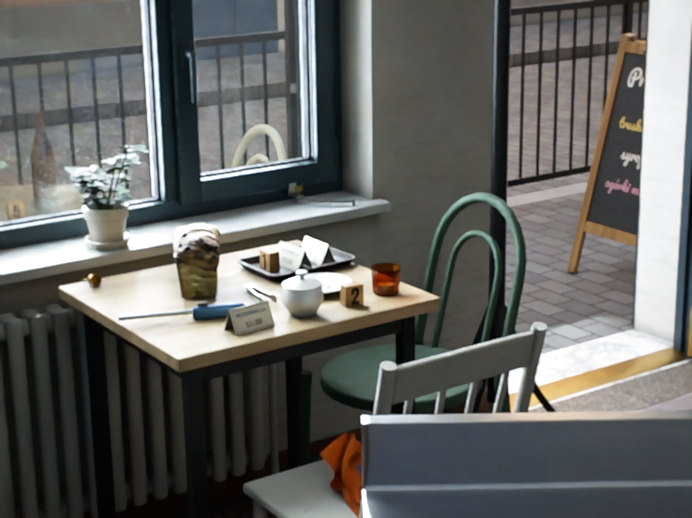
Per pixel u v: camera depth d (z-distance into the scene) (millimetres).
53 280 3357
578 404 4435
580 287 5607
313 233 3763
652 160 4901
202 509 2915
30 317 3242
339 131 3911
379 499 1922
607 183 5676
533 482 1953
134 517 3643
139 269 3484
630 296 5487
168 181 3638
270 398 3718
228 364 2876
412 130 3874
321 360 3879
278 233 3698
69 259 3329
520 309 5351
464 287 4121
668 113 4801
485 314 3823
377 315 3011
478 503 1906
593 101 10287
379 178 3847
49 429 3324
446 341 4130
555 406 4421
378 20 3723
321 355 3875
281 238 3707
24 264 3294
